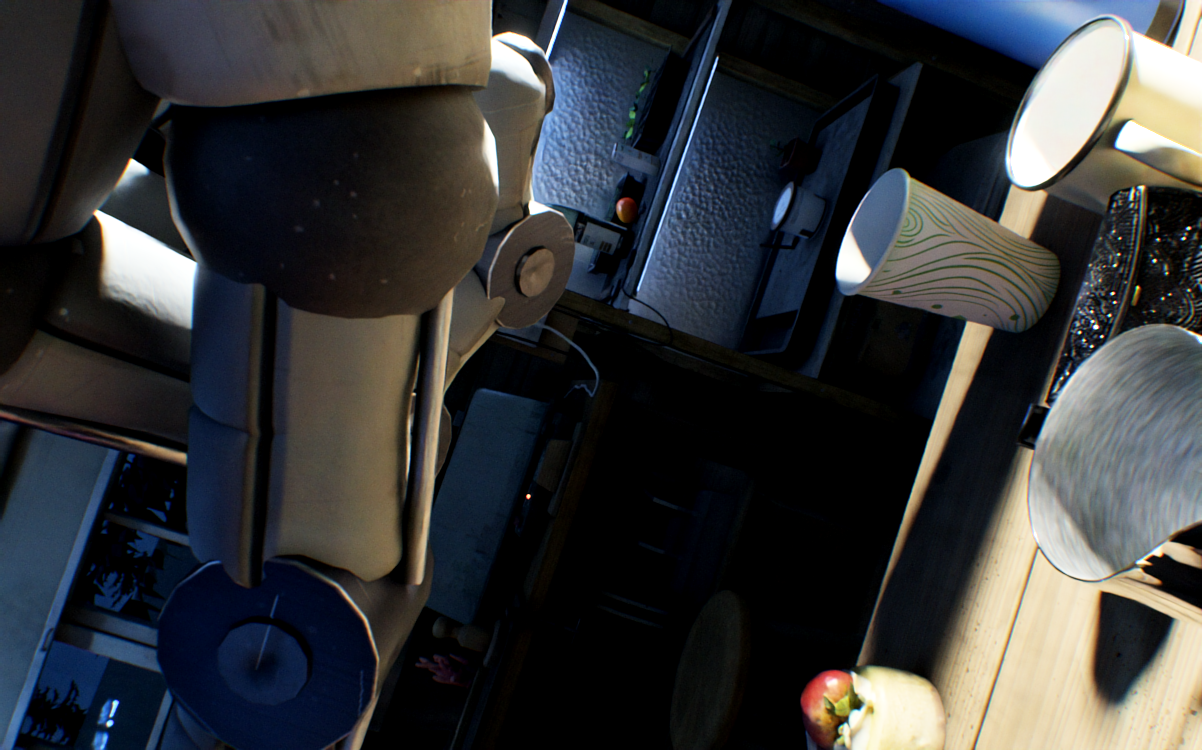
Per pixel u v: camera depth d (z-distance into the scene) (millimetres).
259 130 58
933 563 590
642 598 2159
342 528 69
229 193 59
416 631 2171
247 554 67
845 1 2299
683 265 2458
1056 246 578
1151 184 443
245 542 66
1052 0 525
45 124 56
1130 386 332
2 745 2159
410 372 71
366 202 59
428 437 72
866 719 523
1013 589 505
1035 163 501
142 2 54
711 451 1893
